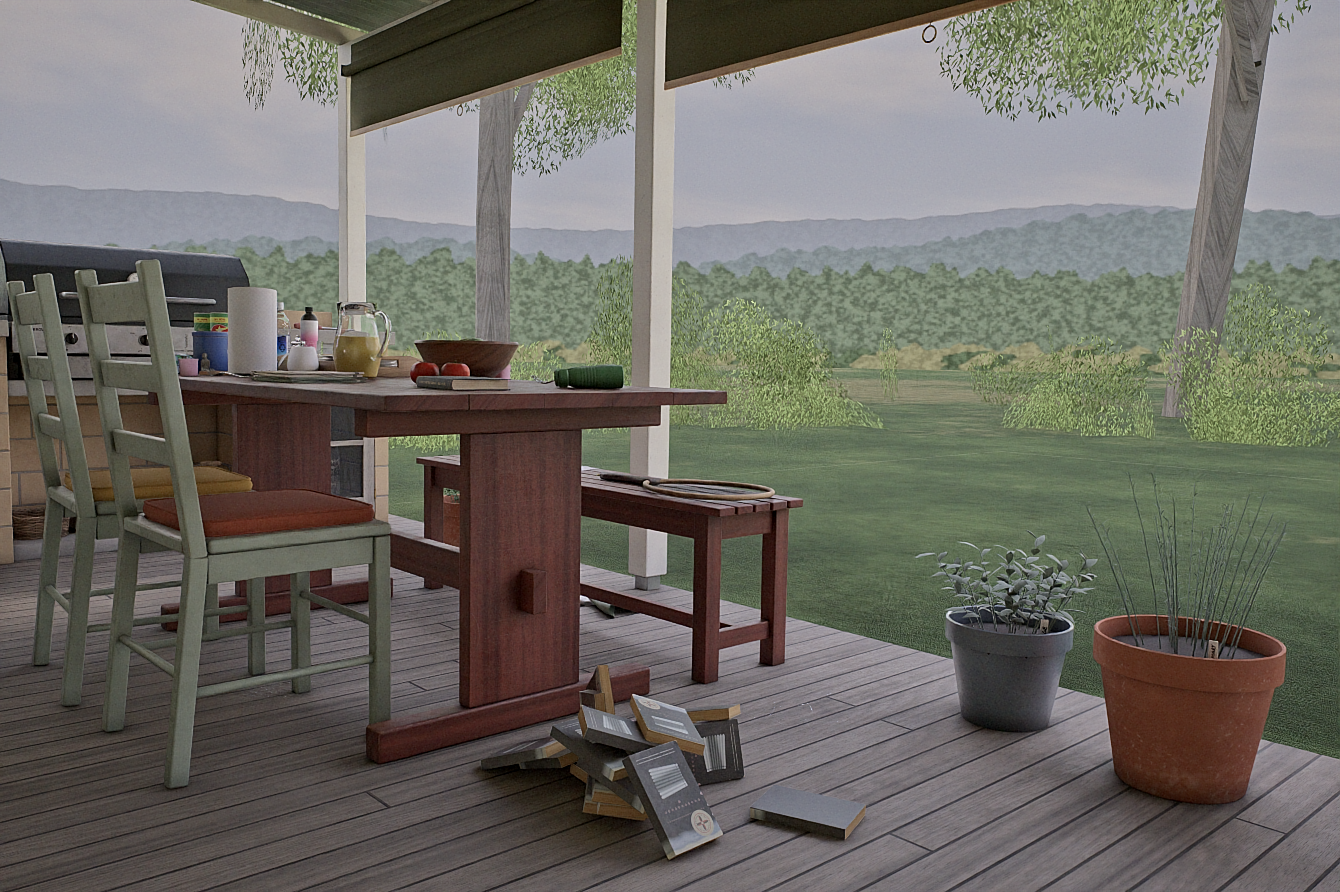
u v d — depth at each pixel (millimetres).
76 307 4094
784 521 2825
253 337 2849
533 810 1917
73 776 2028
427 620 3250
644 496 2802
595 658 2880
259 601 2665
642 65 3590
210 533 2018
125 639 2229
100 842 1762
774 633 2831
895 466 8216
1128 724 2050
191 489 1955
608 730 1873
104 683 2588
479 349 2583
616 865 1717
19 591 3526
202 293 4414
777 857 1755
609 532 4931
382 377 3038
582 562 4212
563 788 2016
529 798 1968
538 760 2033
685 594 3670
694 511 2661
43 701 2449
